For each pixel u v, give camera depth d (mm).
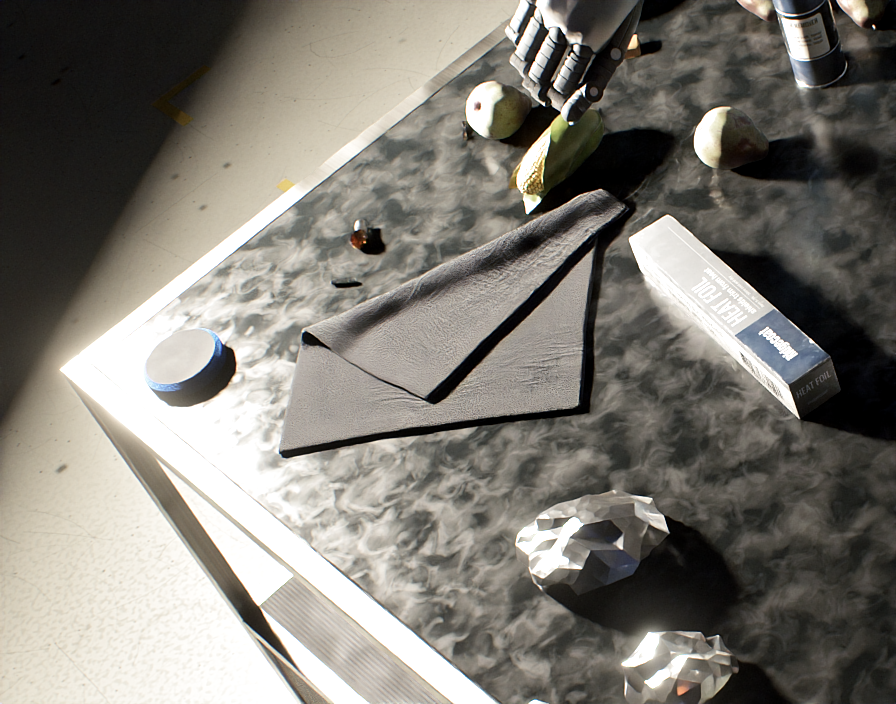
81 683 3344
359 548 2251
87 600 3461
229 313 2557
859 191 2424
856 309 2302
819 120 2523
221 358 2488
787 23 2495
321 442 2364
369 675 2791
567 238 2479
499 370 2371
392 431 2348
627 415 2282
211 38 4452
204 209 4070
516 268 2468
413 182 2635
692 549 2138
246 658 3294
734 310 2269
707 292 2297
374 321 2460
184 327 2561
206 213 4060
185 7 4556
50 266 4073
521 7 2365
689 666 1981
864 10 2586
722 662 1991
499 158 2624
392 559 2229
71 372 2558
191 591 3417
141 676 3323
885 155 2453
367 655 2814
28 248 4129
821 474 2161
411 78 4182
